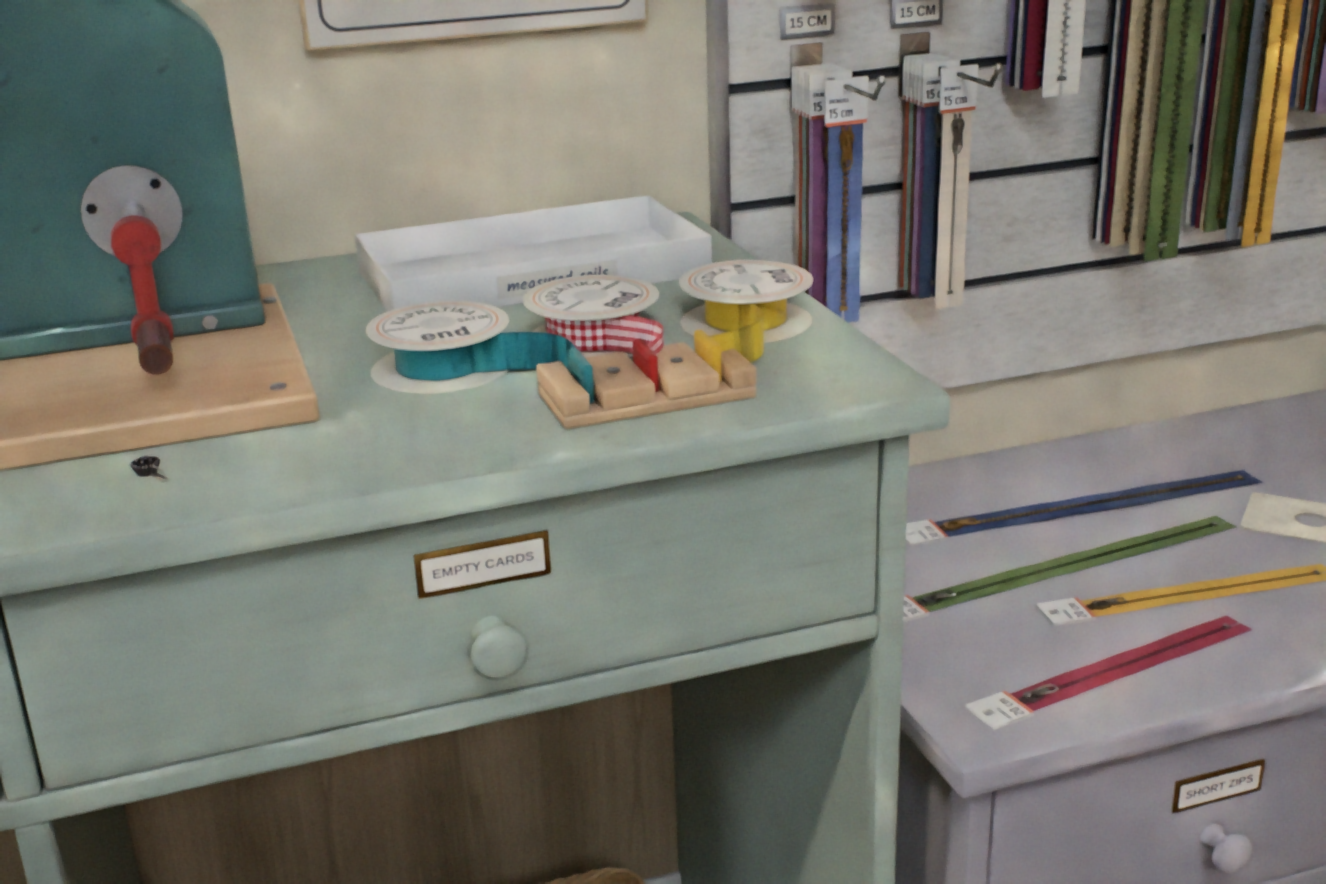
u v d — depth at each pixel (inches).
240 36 44.98
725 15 48.72
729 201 51.19
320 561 33.10
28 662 31.80
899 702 40.06
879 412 35.57
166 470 33.54
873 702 40.06
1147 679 44.60
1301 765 46.21
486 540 34.24
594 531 35.07
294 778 54.59
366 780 55.61
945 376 56.88
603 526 35.10
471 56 47.40
